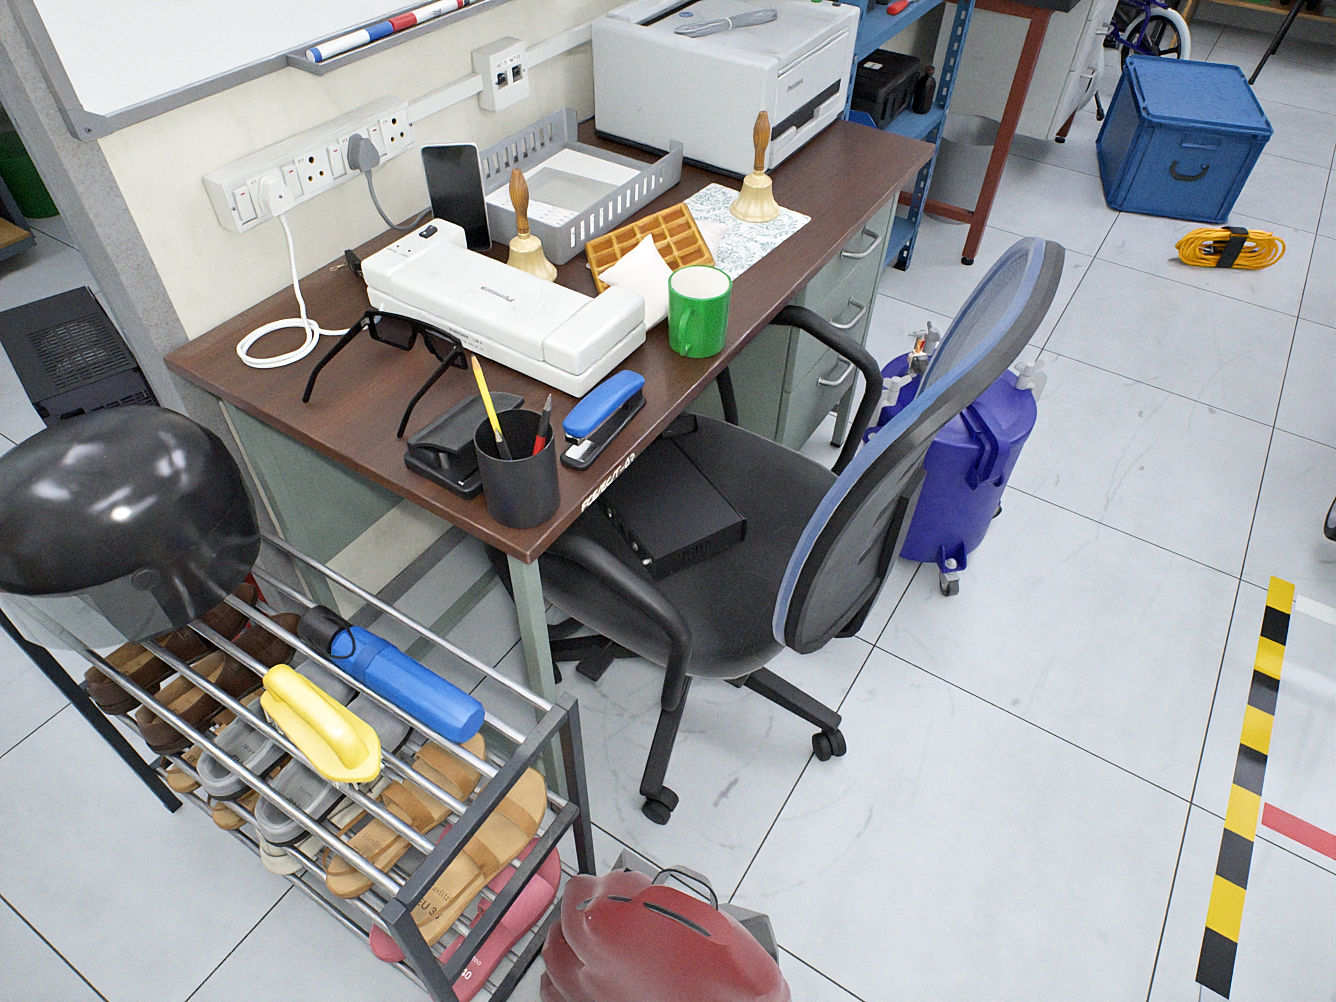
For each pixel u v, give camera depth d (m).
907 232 2.581
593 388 1.084
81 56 0.892
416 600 1.776
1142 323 2.544
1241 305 2.625
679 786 1.511
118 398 1.797
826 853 1.437
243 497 1.021
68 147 0.925
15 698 1.597
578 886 1.091
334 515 1.422
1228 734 1.610
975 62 2.980
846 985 1.300
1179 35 3.473
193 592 0.976
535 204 1.400
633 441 1.018
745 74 1.358
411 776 0.882
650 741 1.570
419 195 1.384
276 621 1.257
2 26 0.834
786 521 1.357
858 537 0.993
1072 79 2.864
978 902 1.388
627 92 1.494
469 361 1.116
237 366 1.097
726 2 1.603
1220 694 1.670
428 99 1.297
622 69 1.472
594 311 1.071
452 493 0.951
